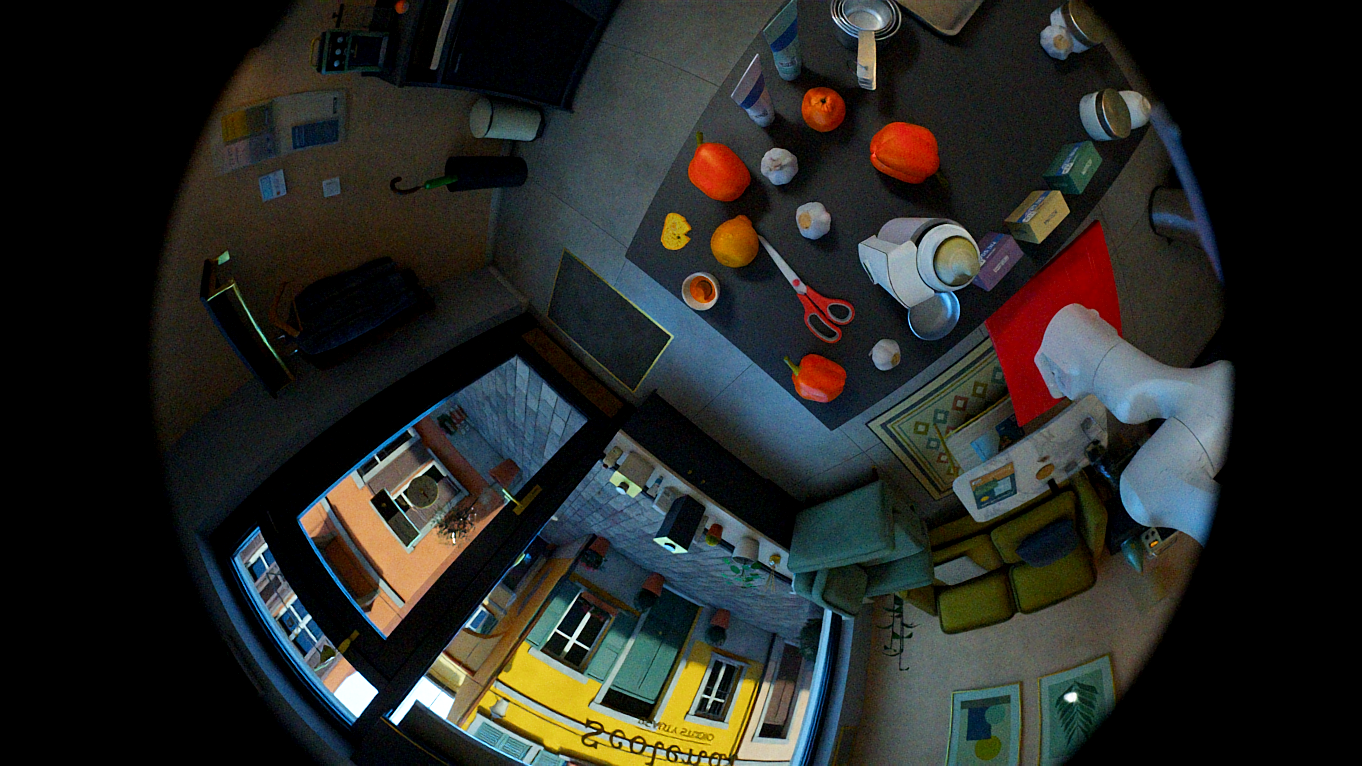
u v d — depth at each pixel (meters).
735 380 1.496
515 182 1.268
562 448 1.496
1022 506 0.787
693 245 0.422
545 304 1.804
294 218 0.350
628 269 1.396
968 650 0.728
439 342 1.256
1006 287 0.239
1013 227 0.190
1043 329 0.263
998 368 0.828
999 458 0.651
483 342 1.557
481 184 1.079
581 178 1.203
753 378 1.442
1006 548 0.787
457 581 0.766
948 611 0.975
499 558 0.936
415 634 0.500
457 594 0.730
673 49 0.714
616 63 0.805
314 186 0.370
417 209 0.972
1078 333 0.188
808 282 0.380
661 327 1.505
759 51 0.223
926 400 1.078
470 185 1.023
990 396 0.899
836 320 0.381
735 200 0.359
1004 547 0.796
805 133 0.271
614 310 1.574
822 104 0.212
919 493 1.353
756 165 0.320
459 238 1.388
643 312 1.500
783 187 0.324
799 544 1.390
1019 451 0.596
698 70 0.748
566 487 1.349
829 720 0.875
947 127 0.183
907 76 0.169
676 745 0.639
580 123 1.030
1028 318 0.275
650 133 0.971
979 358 0.863
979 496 0.753
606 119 0.985
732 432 1.712
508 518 1.088
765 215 0.355
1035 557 0.575
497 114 0.823
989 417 0.830
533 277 1.717
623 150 1.053
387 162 0.639
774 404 1.473
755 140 0.301
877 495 1.178
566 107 0.983
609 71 0.836
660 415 1.661
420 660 0.433
